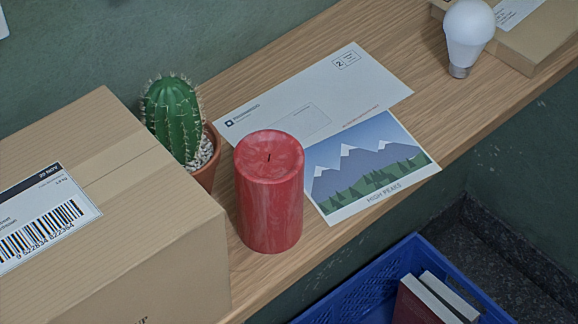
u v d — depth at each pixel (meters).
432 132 0.995
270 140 0.840
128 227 0.714
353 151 0.972
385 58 1.072
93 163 0.757
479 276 1.884
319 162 0.961
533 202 1.750
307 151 0.971
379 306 1.821
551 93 1.553
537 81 1.047
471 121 1.005
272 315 1.602
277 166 0.821
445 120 1.006
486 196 1.862
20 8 0.796
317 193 0.935
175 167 0.754
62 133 0.779
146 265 0.701
